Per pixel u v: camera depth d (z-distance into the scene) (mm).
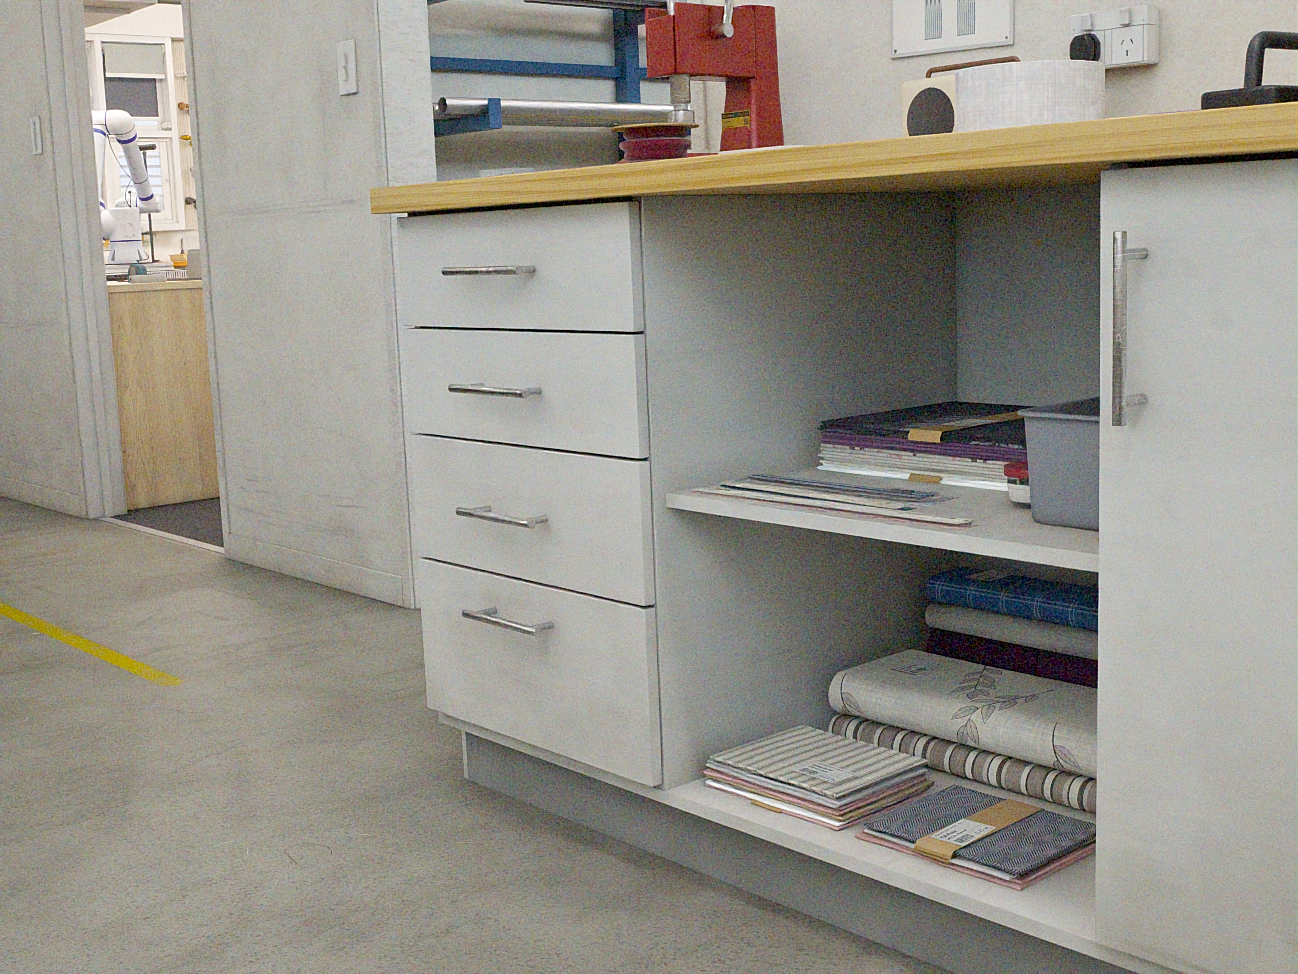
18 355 5319
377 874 2067
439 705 2346
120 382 5119
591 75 4316
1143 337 1381
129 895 2026
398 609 3593
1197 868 1410
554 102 3809
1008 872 1666
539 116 3848
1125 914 1475
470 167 4120
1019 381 2234
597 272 1934
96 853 2174
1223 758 1376
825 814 1863
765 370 2050
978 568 2334
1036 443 1634
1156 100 2038
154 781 2468
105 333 4999
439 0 3782
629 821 2132
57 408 5108
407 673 3047
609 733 2041
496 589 2191
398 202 2185
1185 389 1356
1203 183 1318
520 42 4186
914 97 2171
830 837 1824
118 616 3629
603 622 2019
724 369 2001
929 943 1748
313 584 3900
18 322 5278
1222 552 1350
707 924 1878
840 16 2418
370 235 3523
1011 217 2207
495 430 2142
